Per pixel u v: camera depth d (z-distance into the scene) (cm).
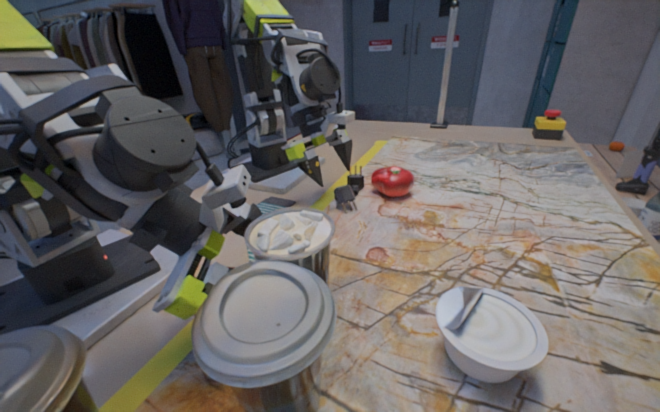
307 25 390.3
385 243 48.4
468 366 27.0
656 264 40.8
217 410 27.3
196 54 271.9
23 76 22.0
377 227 52.7
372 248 47.4
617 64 188.0
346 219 55.7
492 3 294.6
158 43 311.1
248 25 56.1
